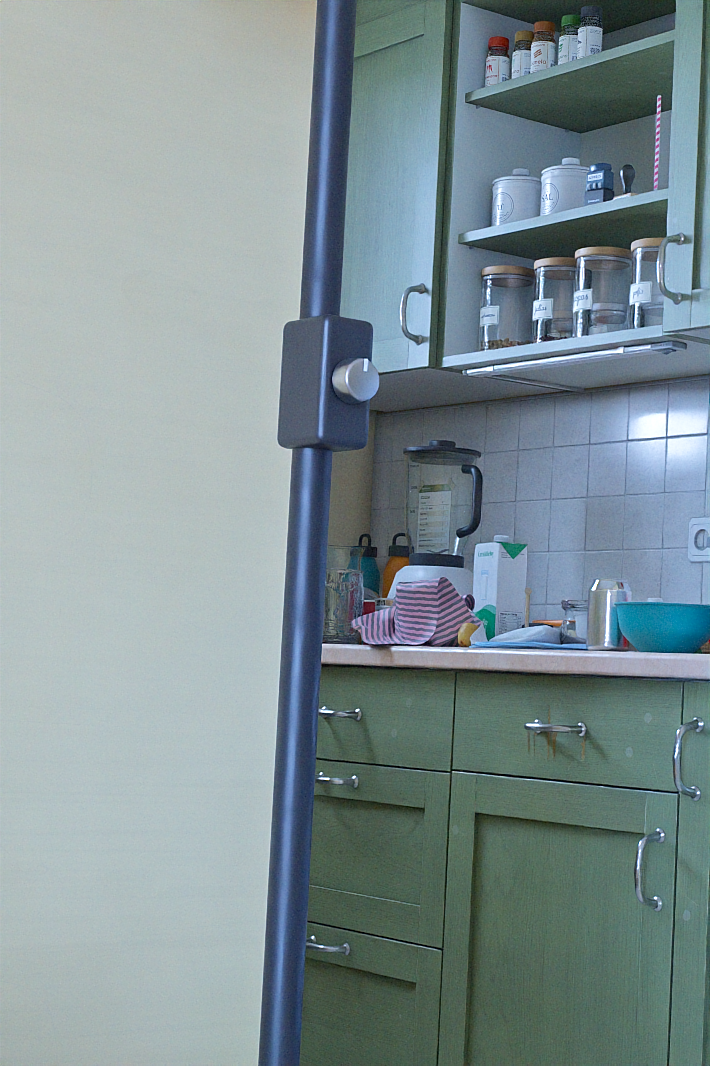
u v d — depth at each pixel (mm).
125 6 1345
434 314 3834
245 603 1389
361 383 1097
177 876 1353
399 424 4447
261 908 1391
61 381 1310
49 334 1306
